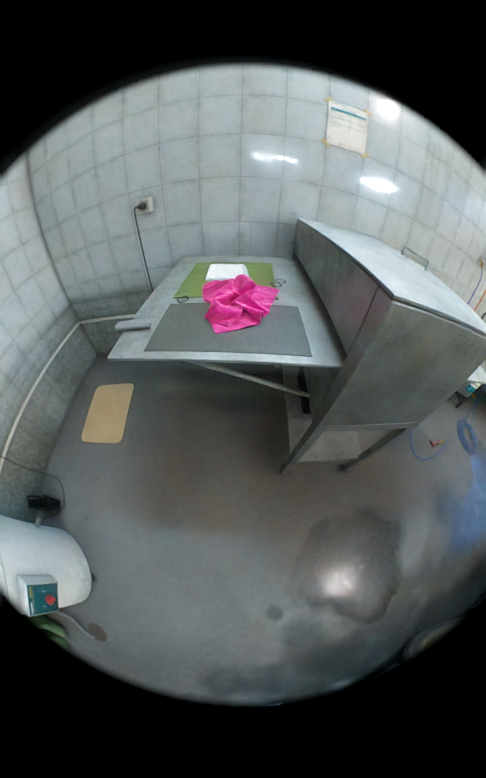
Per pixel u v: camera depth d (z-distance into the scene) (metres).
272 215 0.783
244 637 0.457
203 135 0.420
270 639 0.444
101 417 1.214
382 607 0.469
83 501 0.848
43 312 0.884
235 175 0.613
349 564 0.704
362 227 0.754
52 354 1.039
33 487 0.747
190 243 0.913
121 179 0.542
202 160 0.538
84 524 0.760
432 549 0.626
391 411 0.477
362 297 0.311
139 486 0.968
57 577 0.321
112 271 0.998
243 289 0.557
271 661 0.329
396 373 0.351
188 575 0.689
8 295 0.544
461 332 0.237
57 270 0.892
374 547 0.742
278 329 0.485
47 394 1.007
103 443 1.105
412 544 0.695
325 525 0.863
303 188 0.645
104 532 0.762
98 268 0.961
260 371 1.512
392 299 0.231
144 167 0.519
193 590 0.636
